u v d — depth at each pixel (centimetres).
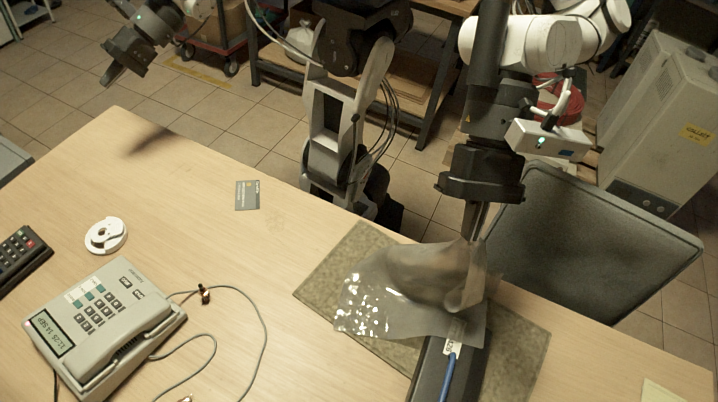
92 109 204.8
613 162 175.0
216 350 61.3
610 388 63.7
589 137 217.8
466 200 50.0
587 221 79.6
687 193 157.9
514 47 41.6
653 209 170.6
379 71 83.8
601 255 82.9
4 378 52.1
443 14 155.8
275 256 74.3
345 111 88.2
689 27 291.1
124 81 224.3
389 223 155.8
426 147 214.7
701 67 140.2
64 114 199.7
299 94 233.1
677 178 155.7
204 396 56.4
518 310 72.6
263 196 83.5
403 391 60.7
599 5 52.9
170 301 63.3
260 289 69.5
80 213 74.7
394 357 63.8
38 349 56.3
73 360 48.8
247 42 231.9
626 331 153.3
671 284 172.1
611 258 81.9
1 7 222.9
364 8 73.7
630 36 308.7
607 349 68.8
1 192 75.0
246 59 252.8
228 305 66.7
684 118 137.8
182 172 85.2
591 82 294.1
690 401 62.7
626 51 285.4
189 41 224.2
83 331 55.3
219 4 195.9
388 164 202.2
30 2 282.1
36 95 208.1
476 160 45.7
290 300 68.8
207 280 69.2
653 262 76.5
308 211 82.3
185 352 60.3
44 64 229.4
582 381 64.3
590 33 51.2
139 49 71.4
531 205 84.2
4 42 235.5
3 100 202.4
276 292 69.5
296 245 76.5
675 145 146.7
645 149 154.2
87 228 72.6
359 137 104.1
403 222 178.5
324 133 102.2
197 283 68.6
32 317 54.2
